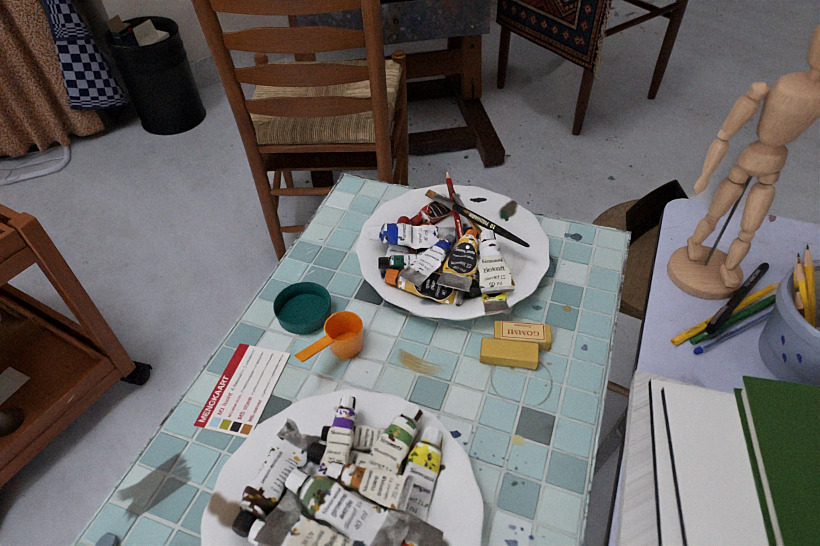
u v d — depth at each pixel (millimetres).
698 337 583
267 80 1249
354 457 532
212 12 1139
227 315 1596
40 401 1277
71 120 2129
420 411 540
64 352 1367
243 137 1392
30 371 1333
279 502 522
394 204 779
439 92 2307
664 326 603
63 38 1952
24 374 1328
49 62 1968
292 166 1523
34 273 1733
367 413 566
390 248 715
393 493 488
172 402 1412
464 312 646
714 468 464
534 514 515
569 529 505
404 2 1762
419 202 786
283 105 1300
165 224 1868
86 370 1329
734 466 464
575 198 1893
